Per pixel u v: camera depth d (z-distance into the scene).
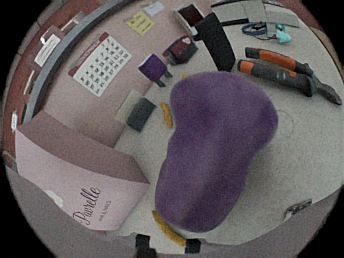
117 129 0.296
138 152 0.209
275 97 0.096
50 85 0.125
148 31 0.250
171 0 0.229
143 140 0.216
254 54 0.115
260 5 0.097
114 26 0.181
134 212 0.144
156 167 0.163
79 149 0.107
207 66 0.203
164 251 0.082
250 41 0.159
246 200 0.075
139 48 0.258
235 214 0.074
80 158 0.094
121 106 0.216
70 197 0.072
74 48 0.137
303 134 0.059
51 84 0.126
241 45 0.170
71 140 0.104
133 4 0.171
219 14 0.222
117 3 0.122
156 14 0.234
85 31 0.127
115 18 0.168
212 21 0.096
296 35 0.070
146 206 0.138
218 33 0.111
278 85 0.096
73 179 0.075
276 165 0.071
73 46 0.131
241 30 0.196
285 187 0.055
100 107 0.245
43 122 0.068
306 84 0.054
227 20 0.230
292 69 0.075
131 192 0.135
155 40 0.278
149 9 0.210
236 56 0.166
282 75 0.077
